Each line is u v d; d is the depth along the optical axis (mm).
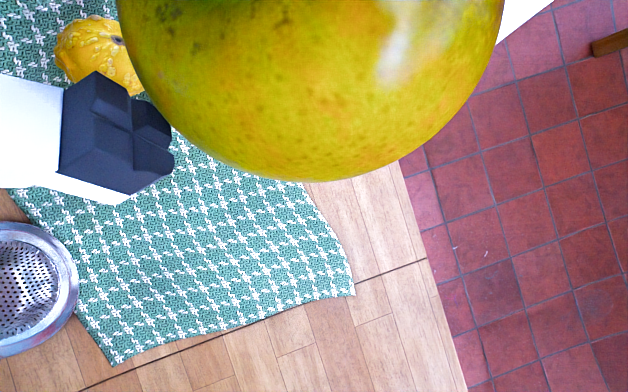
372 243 363
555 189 1380
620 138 1406
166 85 61
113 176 67
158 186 333
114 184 69
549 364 1406
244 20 51
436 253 1330
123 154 65
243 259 345
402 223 366
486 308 1364
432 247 1327
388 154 67
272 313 349
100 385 335
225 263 343
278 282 350
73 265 321
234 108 56
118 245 330
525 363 1394
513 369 1390
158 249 335
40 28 315
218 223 341
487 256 1356
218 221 341
